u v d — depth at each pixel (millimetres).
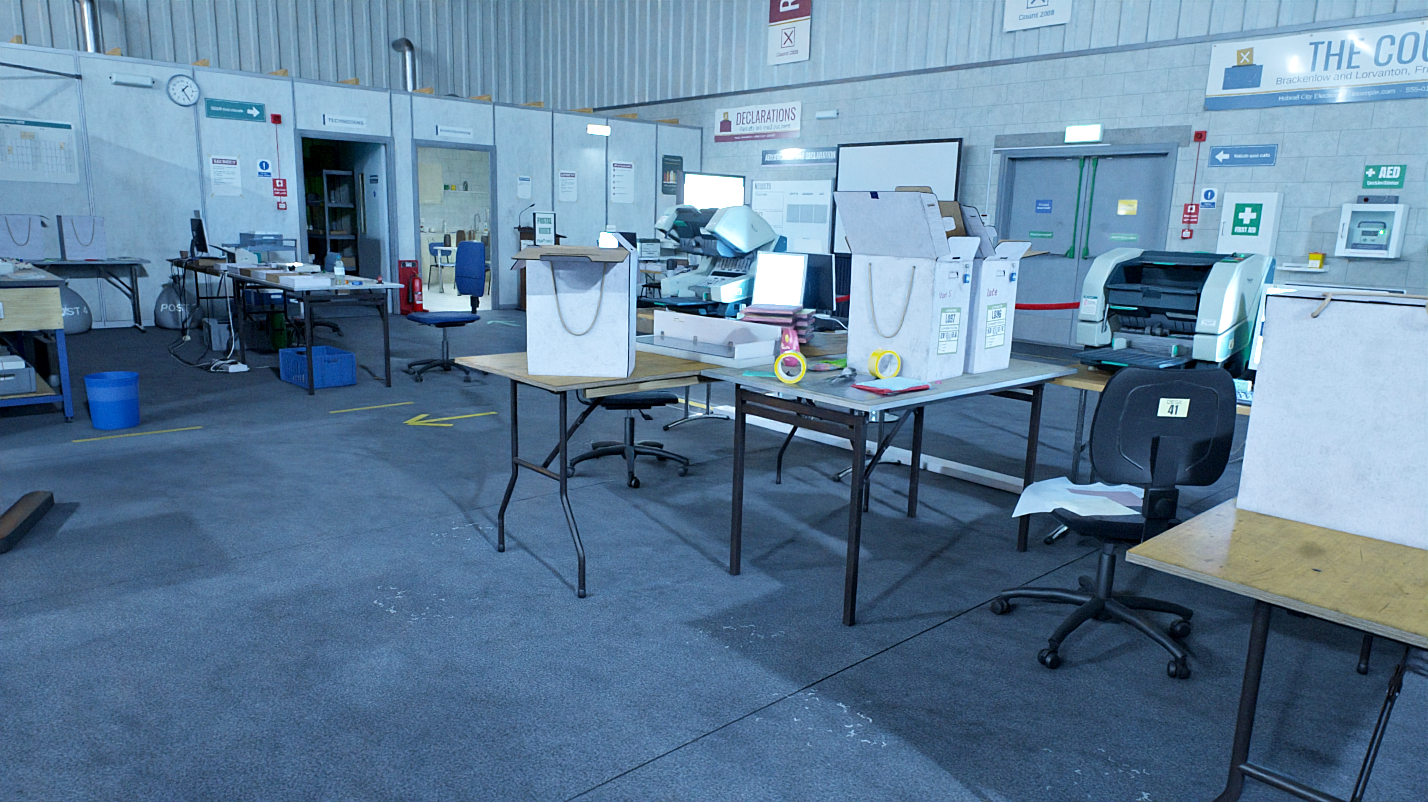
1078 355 3474
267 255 10331
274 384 6700
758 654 2756
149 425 5350
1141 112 9363
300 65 14826
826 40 12323
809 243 5134
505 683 2539
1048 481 3049
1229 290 3302
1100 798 2107
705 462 4918
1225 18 8731
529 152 12328
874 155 11495
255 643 2726
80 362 7358
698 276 5580
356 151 11746
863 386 2952
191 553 3412
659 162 13827
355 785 2069
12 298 5065
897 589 3281
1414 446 1571
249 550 3459
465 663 2645
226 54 14092
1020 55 10276
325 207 11949
